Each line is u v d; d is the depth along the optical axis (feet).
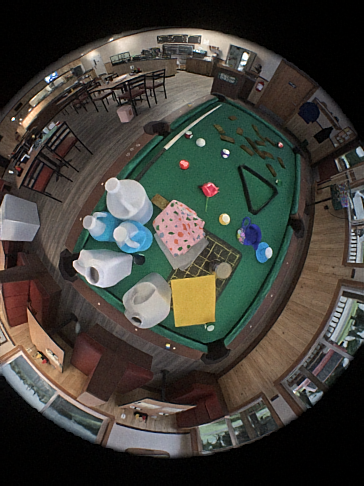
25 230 3.517
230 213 1.948
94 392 1.148
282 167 1.974
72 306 4.397
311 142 3.342
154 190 1.963
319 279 2.650
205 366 4.269
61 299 4.406
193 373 4.020
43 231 4.524
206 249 1.922
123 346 3.961
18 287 2.184
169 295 1.510
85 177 4.591
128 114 4.178
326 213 3.046
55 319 4.296
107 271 1.133
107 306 1.756
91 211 1.807
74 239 1.793
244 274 1.915
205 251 1.921
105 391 1.404
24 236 3.629
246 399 1.462
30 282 2.951
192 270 1.913
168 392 3.597
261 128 2.035
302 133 3.475
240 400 1.600
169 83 4.953
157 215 1.950
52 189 4.600
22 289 2.430
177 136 1.927
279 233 1.934
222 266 1.564
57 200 4.234
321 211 3.490
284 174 1.980
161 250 1.933
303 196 1.810
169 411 1.772
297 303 3.336
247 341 4.307
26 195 4.637
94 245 1.939
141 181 1.970
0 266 2.009
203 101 1.907
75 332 4.341
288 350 2.128
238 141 2.003
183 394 2.823
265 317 4.347
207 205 1.952
